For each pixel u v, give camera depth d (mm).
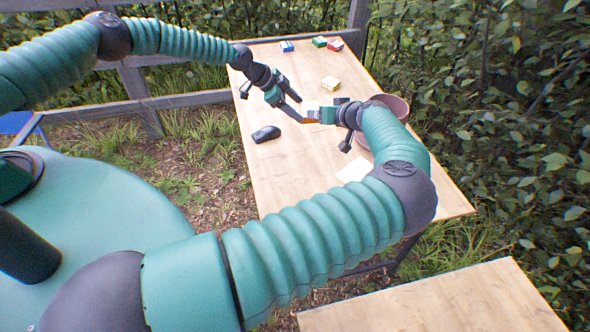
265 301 244
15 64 445
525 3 1128
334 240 277
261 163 1131
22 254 333
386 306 800
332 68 1586
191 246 249
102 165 506
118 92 2424
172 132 2240
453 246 1543
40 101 492
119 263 234
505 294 827
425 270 1503
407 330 736
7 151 502
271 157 1152
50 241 407
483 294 826
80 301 208
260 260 251
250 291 237
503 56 1794
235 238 261
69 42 506
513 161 1827
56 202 450
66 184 473
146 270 230
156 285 222
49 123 1932
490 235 1659
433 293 825
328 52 1698
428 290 830
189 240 260
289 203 1013
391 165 353
